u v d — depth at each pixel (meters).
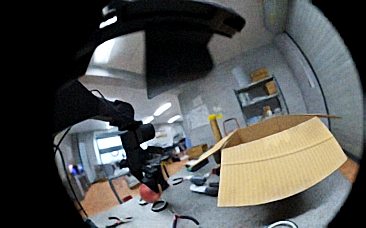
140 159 0.202
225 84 2.298
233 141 0.302
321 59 0.405
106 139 2.996
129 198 0.832
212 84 2.457
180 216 0.158
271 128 0.379
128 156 0.181
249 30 1.214
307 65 0.823
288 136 0.116
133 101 2.515
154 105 3.587
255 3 0.512
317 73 0.637
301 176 0.063
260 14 0.743
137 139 0.209
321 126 0.078
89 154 1.798
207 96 2.551
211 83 2.467
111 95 1.594
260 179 0.097
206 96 2.565
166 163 3.935
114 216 0.088
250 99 1.862
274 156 0.109
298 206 0.072
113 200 0.891
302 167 0.070
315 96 0.942
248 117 2.116
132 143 0.191
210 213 0.167
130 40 0.734
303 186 0.052
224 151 0.170
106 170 0.630
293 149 0.096
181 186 0.351
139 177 0.229
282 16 0.469
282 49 1.324
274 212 0.099
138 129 0.216
